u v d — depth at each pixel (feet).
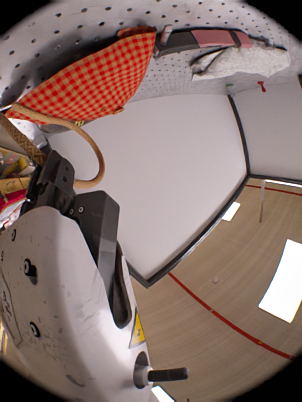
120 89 0.512
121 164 1.294
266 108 1.474
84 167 1.122
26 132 0.531
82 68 0.249
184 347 2.366
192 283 5.125
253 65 0.331
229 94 1.974
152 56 0.438
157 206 1.606
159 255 1.796
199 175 1.882
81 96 0.386
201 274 5.334
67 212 0.171
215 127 1.924
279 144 1.686
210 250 6.326
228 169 2.320
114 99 0.545
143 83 0.810
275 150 1.866
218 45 0.242
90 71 0.283
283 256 3.183
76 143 1.033
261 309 2.157
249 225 6.131
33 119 0.348
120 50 0.256
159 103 1.341
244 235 5.817
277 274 2.807
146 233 1.605
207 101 1.739
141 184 1.446
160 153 1.486
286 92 0.764
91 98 0.443
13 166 3.136
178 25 0.167
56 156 0.272
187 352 2.097
